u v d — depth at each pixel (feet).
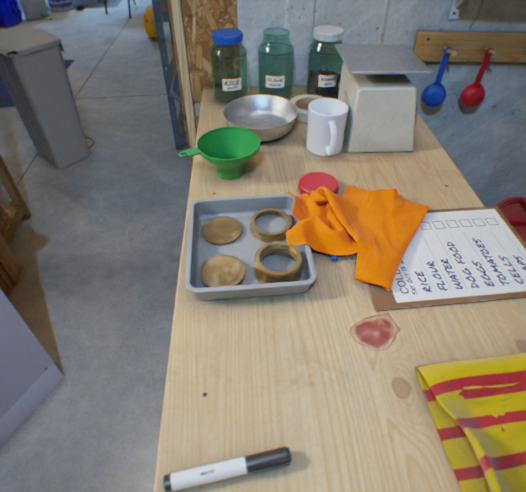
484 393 1.517
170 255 6.029
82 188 7.268
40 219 6.650
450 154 4.360
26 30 6.921
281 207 2.361
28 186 7.336
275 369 1.659
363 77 2.631
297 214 2.150
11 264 5.575
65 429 4.162
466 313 1.850
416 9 3.306
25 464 3.898
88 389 4.494
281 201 2.336
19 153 8.189
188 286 1.836
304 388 1.598
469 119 4.066
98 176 7.538
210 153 2.628
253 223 2.219
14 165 7.861
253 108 3.181
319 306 1.891
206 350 1.725
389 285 1.910
